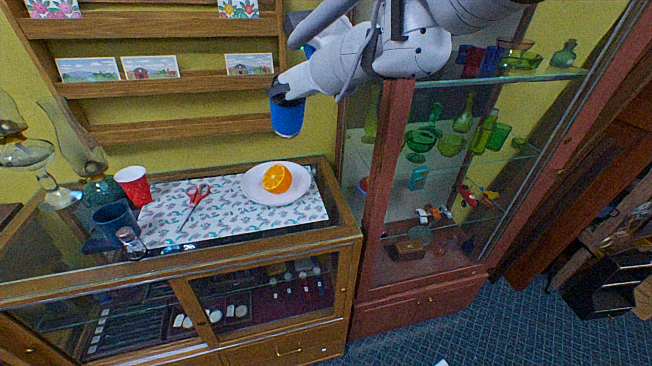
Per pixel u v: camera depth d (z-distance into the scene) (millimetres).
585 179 1300
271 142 1059
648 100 1112
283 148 1089
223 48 828
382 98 660
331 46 380
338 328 1123
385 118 663
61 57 744
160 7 734
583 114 803
